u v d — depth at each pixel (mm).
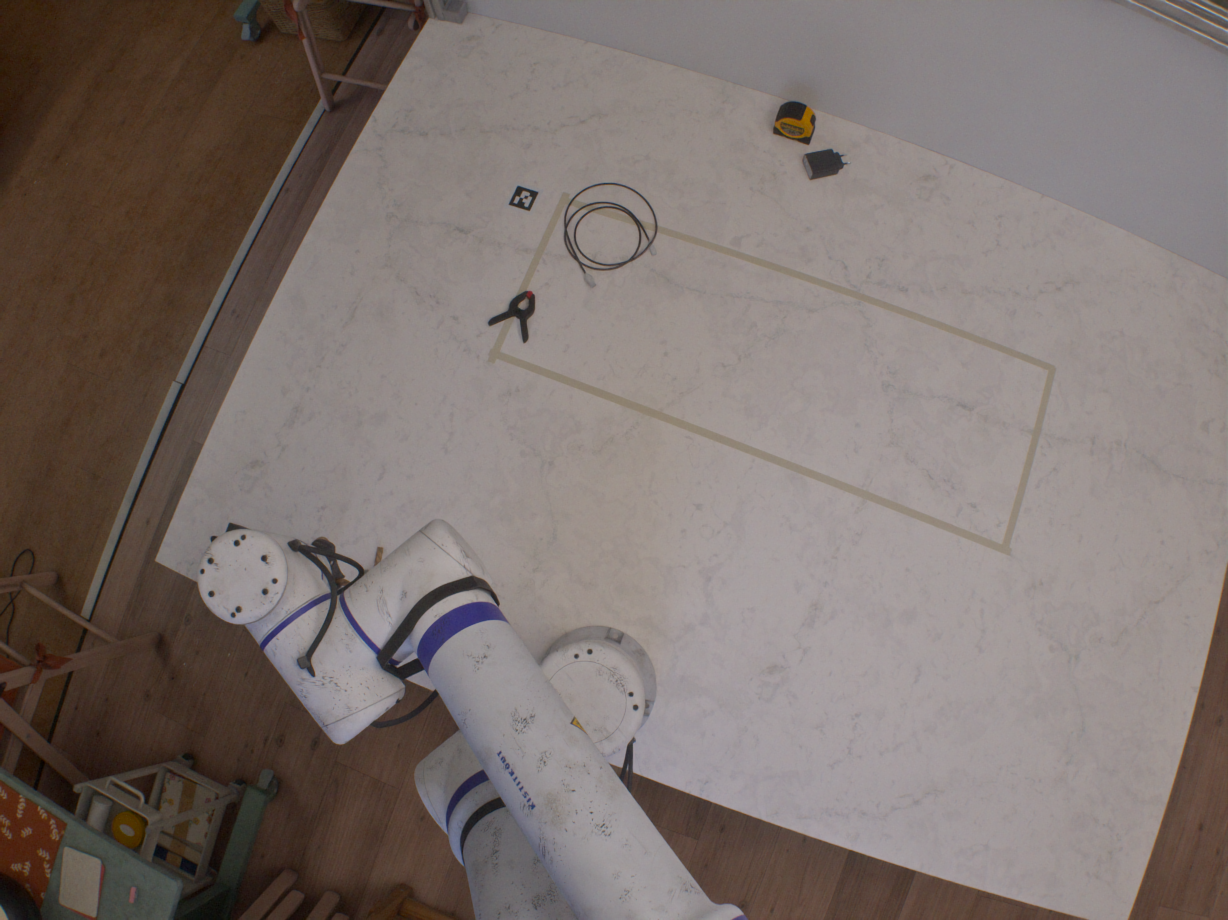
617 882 577
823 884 1861
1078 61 1096
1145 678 1246
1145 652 1255
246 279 2246
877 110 1419
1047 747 1230
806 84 1428
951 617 1282
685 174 1463
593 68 1521
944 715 1249
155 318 2232
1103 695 1244
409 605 778
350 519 1345
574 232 1439
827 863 1872
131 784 1950
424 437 1371
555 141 1486
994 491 1323
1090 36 1039
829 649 1278
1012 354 1373
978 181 1448
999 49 1150
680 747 1253
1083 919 1806
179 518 1354
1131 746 1223
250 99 2386
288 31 2425
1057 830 1200
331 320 1423
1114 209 1381
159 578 2068
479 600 778
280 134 2350
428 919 1790
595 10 1435
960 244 1420
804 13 1254
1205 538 1292
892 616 1286
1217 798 1852
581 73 1519
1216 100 1025
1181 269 1402
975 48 1171
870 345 1383
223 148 2349
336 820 1925
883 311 1396
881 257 1418
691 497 1337
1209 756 1879
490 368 1394
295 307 1431
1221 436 1330
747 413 1364
